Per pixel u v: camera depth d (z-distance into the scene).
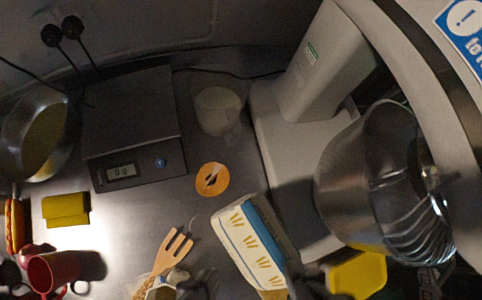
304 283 0.072
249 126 0.454
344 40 0.209
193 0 0.329
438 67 0.086
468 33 0.055
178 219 0.356
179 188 0.379
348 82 0.297
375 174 0.346
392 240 0.229
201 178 0.361
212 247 0.345
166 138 0.349
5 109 0.332
